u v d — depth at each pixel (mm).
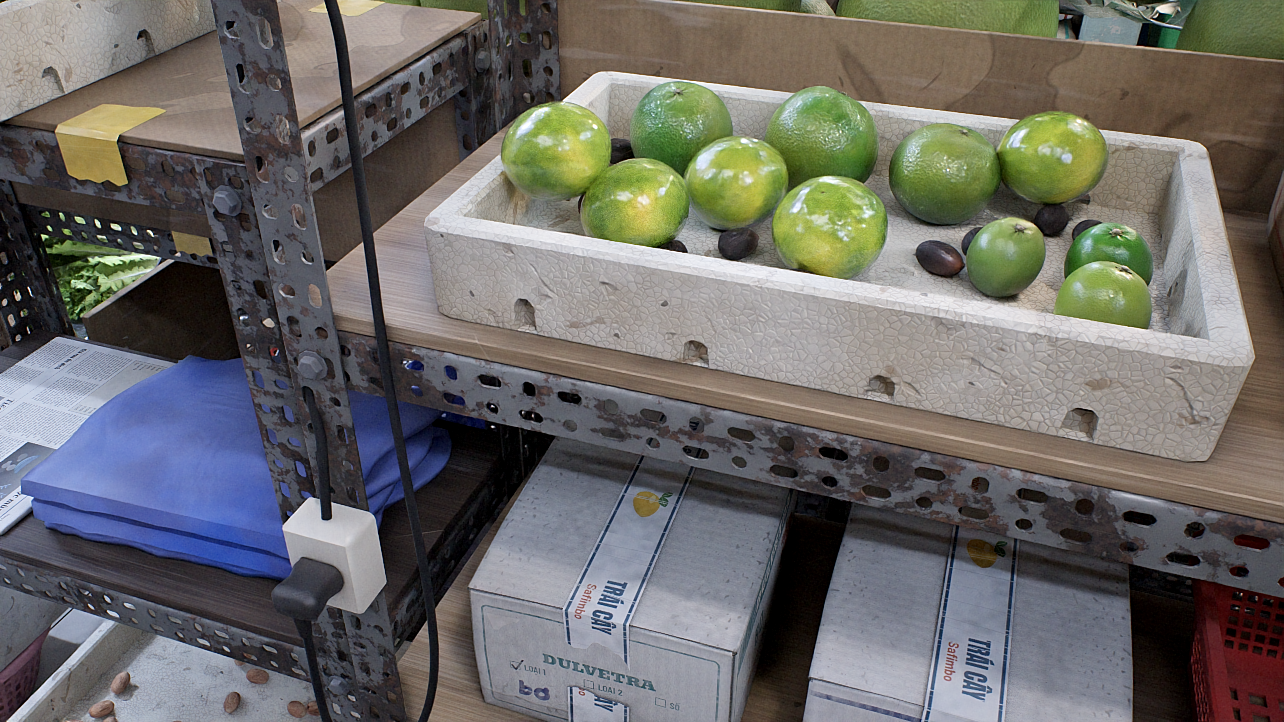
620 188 607
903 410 544
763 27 793
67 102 711
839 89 798
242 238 671
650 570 769
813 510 1068
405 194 1019
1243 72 702
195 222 1132
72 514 981
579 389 586
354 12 887
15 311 1278
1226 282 532
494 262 583
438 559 1004
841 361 543
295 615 673
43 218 1219
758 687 845
